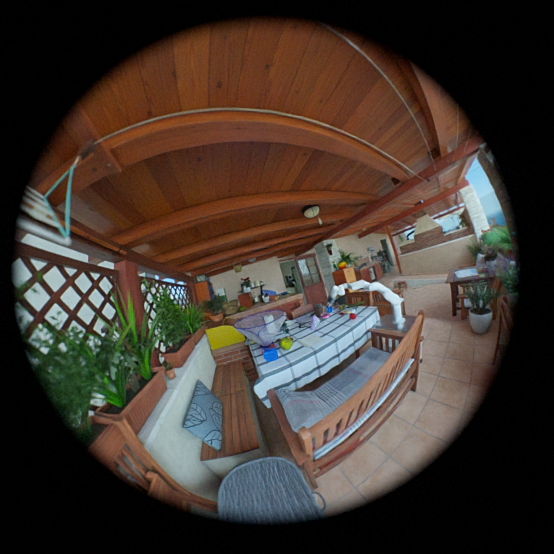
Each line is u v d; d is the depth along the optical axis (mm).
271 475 191
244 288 2982
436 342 793
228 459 345
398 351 416
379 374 362
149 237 749
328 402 611
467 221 1708
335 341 999
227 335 1686
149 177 450
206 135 331
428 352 771
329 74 190
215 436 436
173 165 467
